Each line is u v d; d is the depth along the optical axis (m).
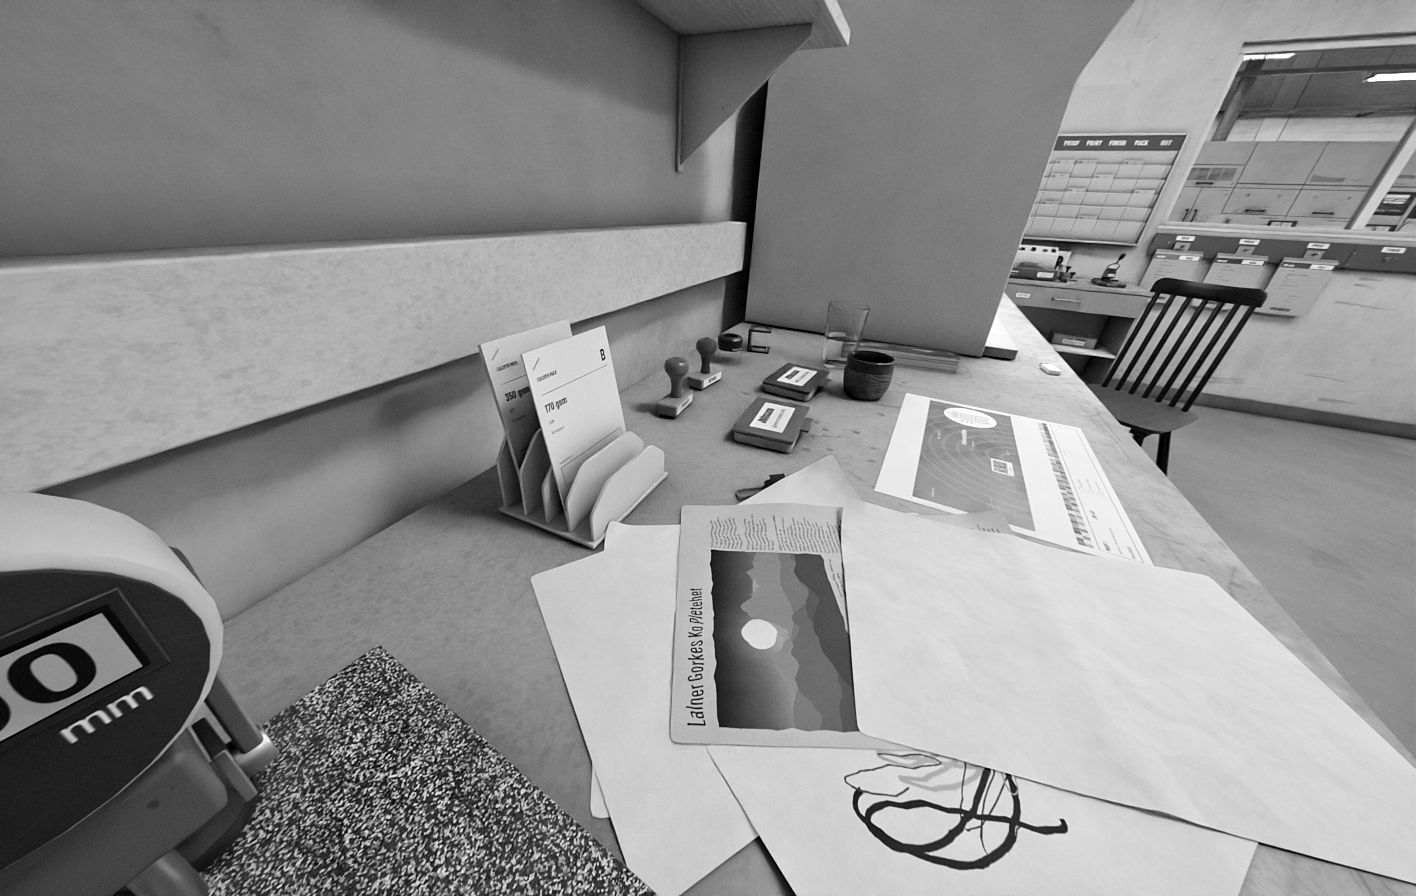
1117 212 2.963
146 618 0.081
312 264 0.296
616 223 0.655
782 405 0.611
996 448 0.563
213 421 0.270
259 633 0.291
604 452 0.400
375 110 0.352
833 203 0.909
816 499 0.431
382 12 0.341
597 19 0.533
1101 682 0.279
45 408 0.215
